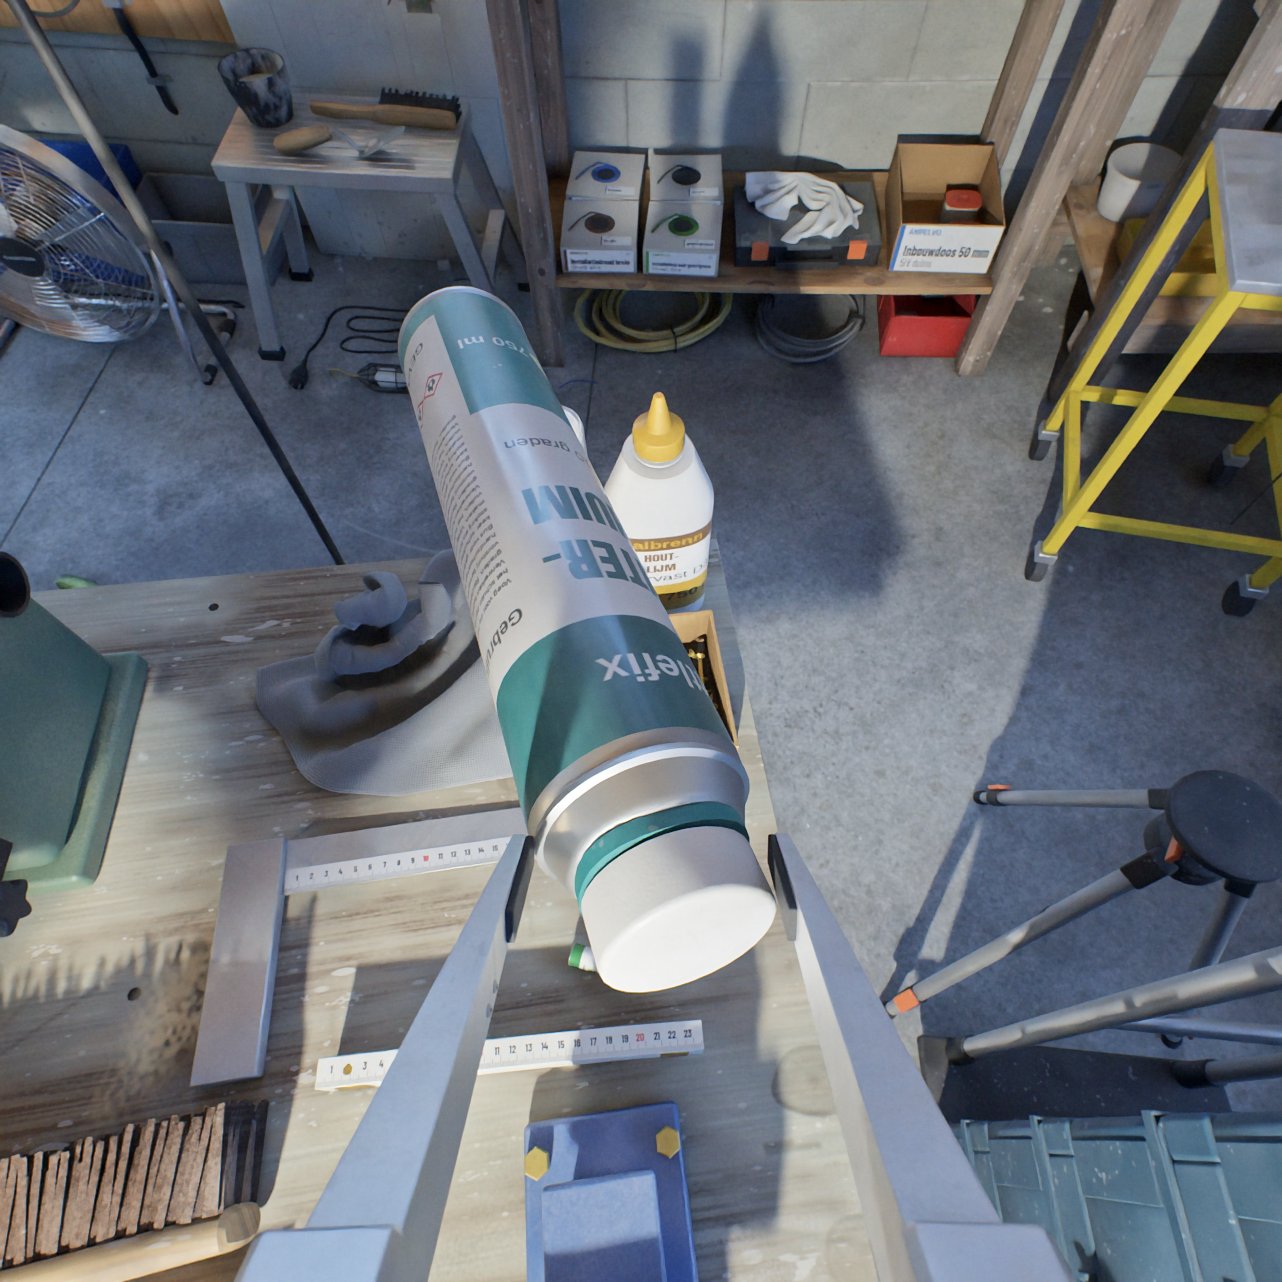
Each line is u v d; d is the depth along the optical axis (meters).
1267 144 1.338
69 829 0.600
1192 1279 0.599
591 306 2.246
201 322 0.631
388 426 2.014
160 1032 0.552
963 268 1.909
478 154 1.949
